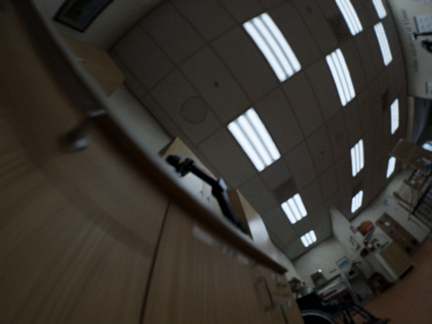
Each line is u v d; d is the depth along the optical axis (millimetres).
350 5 1219
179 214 302
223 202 721
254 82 1993
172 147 1210
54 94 155
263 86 2022
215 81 1965
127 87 1871
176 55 1762
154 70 1825
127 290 107
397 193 2851
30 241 56
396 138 2639
